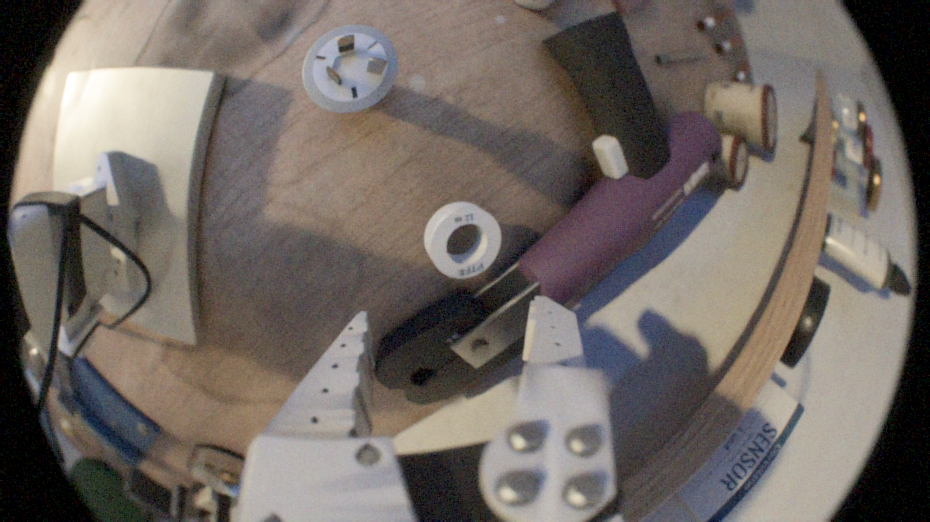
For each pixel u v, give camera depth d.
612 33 0.122
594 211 0.188
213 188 0.129
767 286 0.155
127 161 0.079
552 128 0.194
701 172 0.175
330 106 0.098
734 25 0.225
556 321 0.093
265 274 0.162
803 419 0.067
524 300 0.192
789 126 0.214
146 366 0.135
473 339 0.194
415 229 0.189
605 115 0.162
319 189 0.157
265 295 0.166
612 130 0.167
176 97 0.084
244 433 0.199
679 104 0.233
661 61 0.196
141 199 0.093
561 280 0.187
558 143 0.201
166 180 0.099
